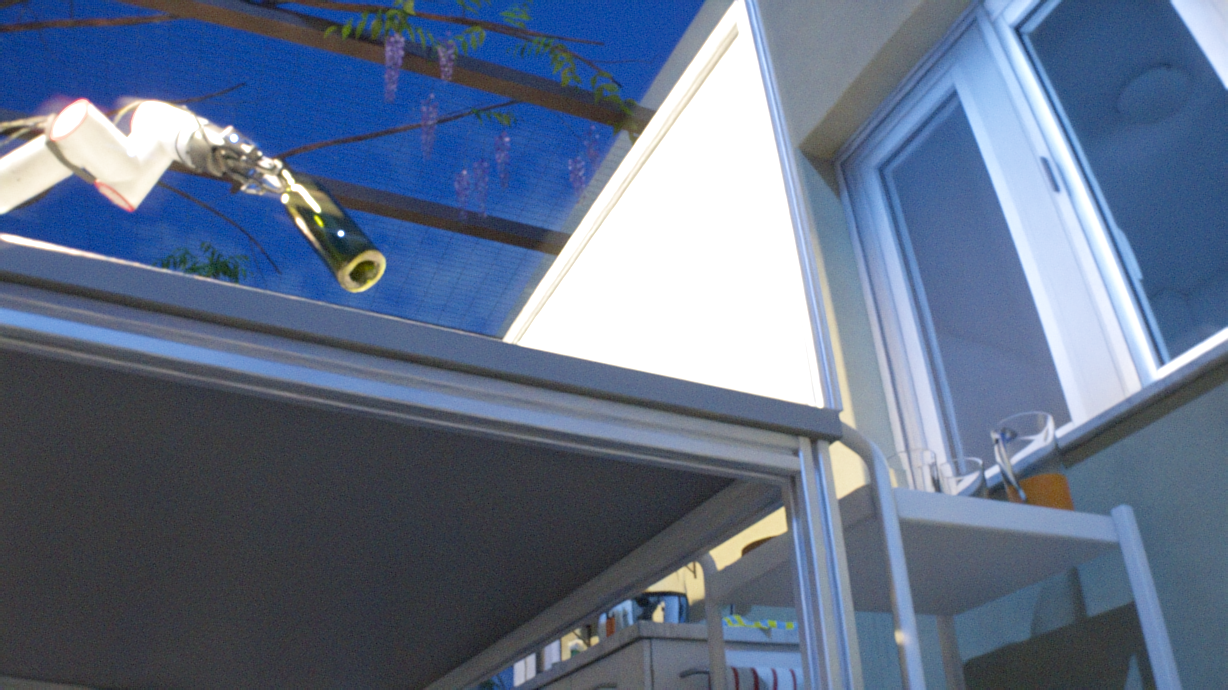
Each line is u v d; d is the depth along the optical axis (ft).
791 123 7.969
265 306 2.026
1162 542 3.850
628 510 3.048
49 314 1.839
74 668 5.698
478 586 3.794
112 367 1.923
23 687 6.165
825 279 7.049
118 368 1.928
